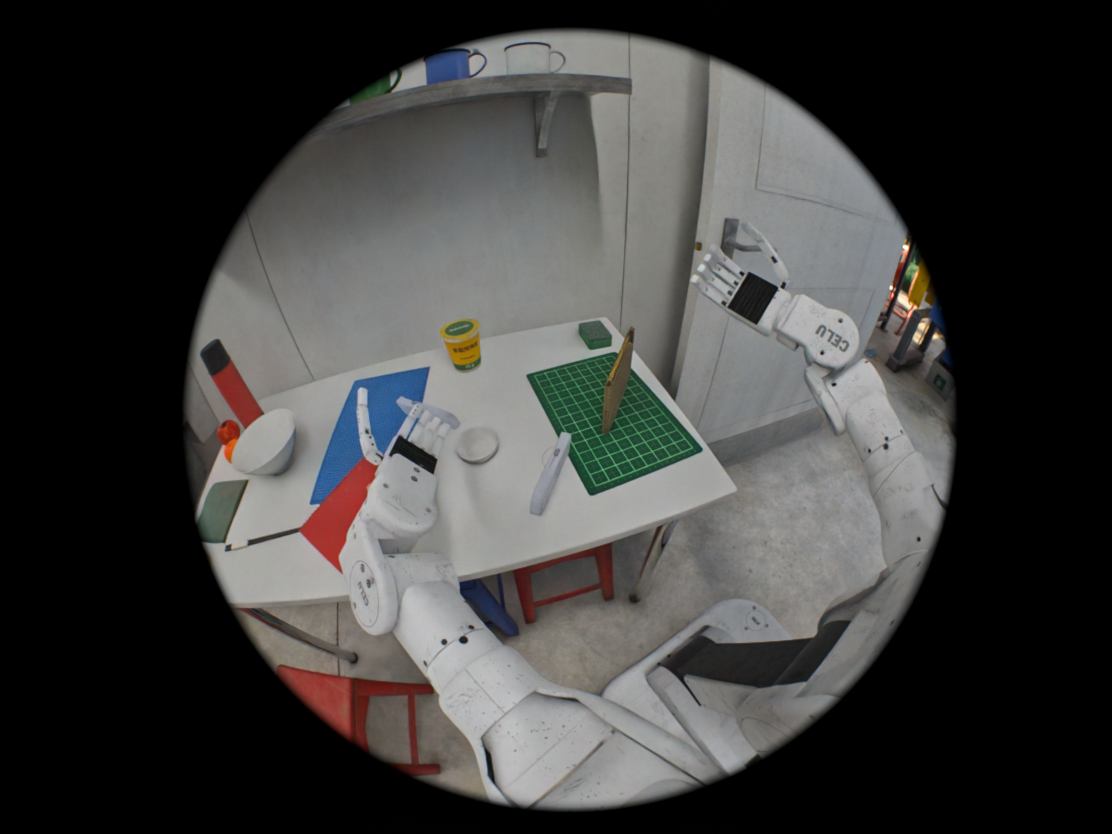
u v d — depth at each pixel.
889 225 0.783
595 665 0.939
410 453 0.473
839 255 0.833
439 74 0.371
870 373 0.349
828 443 1.567
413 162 0.576
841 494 1.331
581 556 0.836
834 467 1.449
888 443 0.309
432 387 0.780
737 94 0.464
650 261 0.920
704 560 1.186
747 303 0.478
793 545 1.186
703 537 1.256
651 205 0.803
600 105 0.592
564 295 0.922
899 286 2.229
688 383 1.020
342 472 0.594
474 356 0.795
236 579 0.404
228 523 0.480
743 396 1.159
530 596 0.903
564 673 0.923
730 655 0.483
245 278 0.571
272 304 0.649
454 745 0.729
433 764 0.651
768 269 0.807
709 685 0.447
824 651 0.273
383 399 0.751
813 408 1.421
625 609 1.075
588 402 0.721
